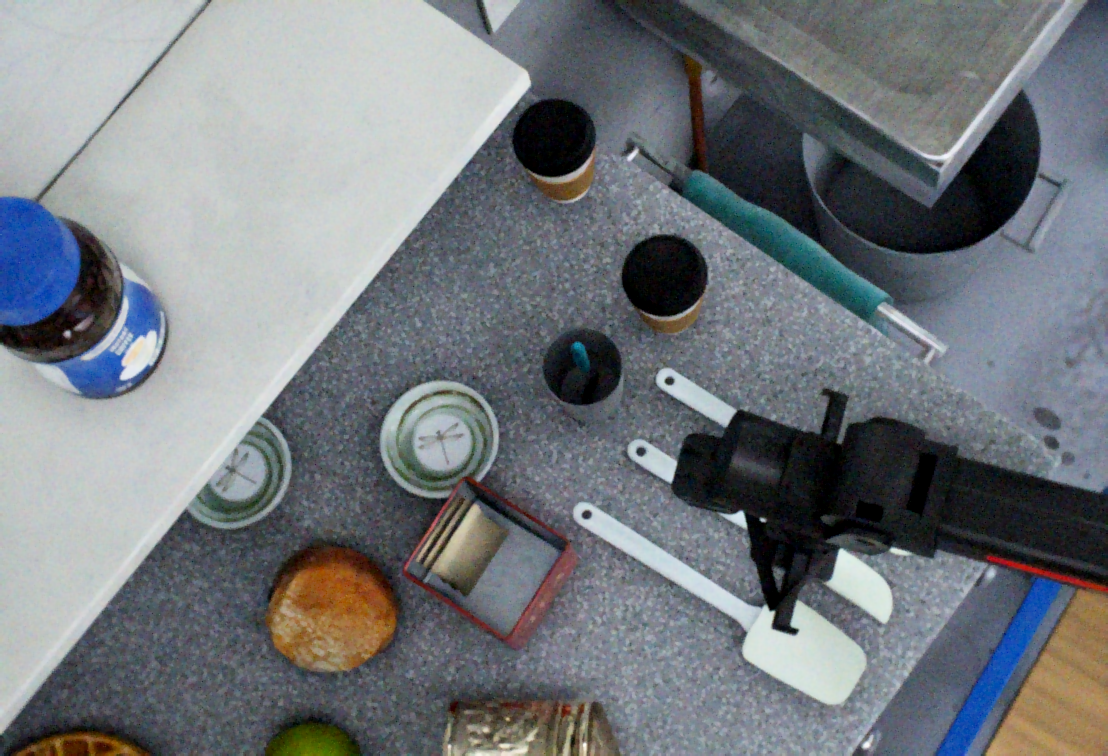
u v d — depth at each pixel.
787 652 1.415
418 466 1.490
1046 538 1.075
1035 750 1.441
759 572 1.280
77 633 1.091
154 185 1.158
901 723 2.277
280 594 1.402
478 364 1.520
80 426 1.117
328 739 1.391
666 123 2.228
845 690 1.401
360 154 1.150
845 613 1.432
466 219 1.558
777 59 1.624
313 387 1.528
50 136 1.137
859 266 2.305
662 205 1.544
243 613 1.479
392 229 1.134
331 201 1.143
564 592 1.458
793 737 1.409
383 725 1.442
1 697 1.073
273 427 1.497
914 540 1.101
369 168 1.147
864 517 1.141
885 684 1.414
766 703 1.418
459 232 1.555
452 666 1.450
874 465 1.103
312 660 1.422
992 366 2.395
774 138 2.516
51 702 1.474
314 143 1.156
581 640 1.446
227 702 1.460
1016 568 1.105
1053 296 2.413
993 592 2.311
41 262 0.971
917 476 1.104
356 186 1.144
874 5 1.764
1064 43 2.514
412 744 1.436
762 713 1.416
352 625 1.413
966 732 2.135
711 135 2.422
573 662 1.442
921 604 1.428
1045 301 2.413
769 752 1.408
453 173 1.153
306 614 1.406
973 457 1.457
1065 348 2.392
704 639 1.437
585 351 1.388
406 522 1.487
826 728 1.409
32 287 0.967
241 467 1.505
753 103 2.505
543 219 1.551
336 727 1.445
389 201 1.139
